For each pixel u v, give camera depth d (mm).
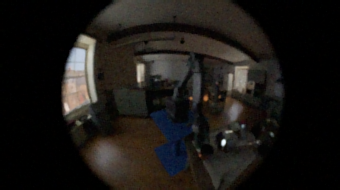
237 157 216
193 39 2204
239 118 1719
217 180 135
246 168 115
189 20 1150
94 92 1141
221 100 2132
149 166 676
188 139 461
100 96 1351
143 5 568
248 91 2731
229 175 129
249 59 2369
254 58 1732
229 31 1134
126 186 264
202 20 1061
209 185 123
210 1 413
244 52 1681
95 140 745
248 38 960
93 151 495
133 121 1785
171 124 601
